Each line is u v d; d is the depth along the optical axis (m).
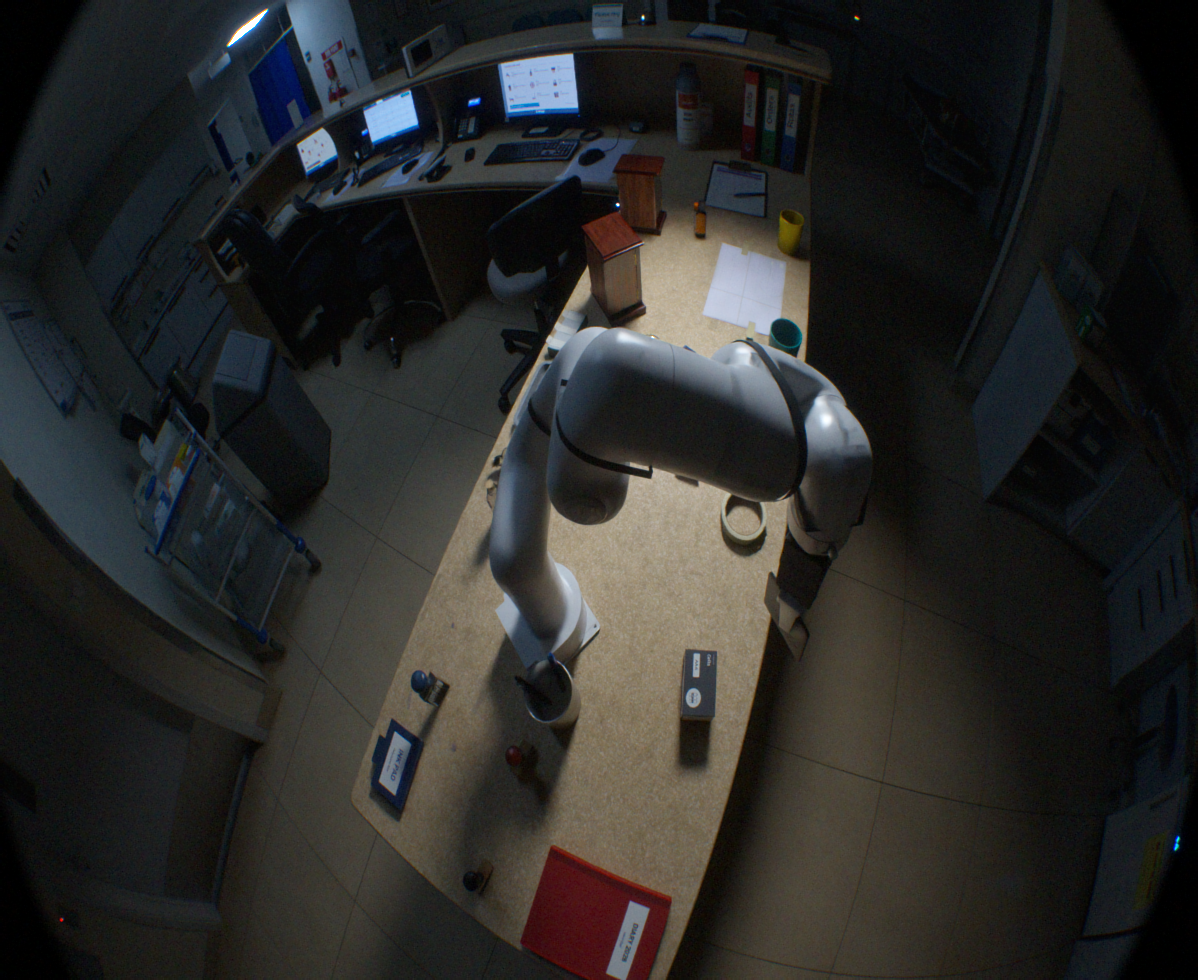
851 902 0.967
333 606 1.718
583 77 1.618
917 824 1.010
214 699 1.166
